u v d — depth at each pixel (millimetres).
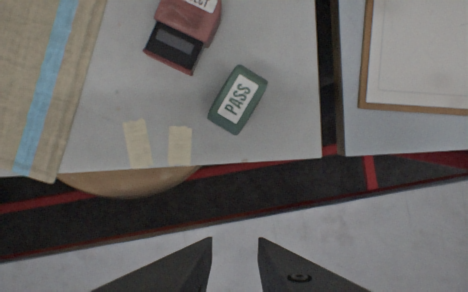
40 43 345
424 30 346
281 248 125
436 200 419
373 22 345
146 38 348
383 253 421
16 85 347
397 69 348
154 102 351
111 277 418
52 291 418
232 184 1241
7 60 346
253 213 442
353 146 355
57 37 345
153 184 613
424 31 346
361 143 355
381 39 346
